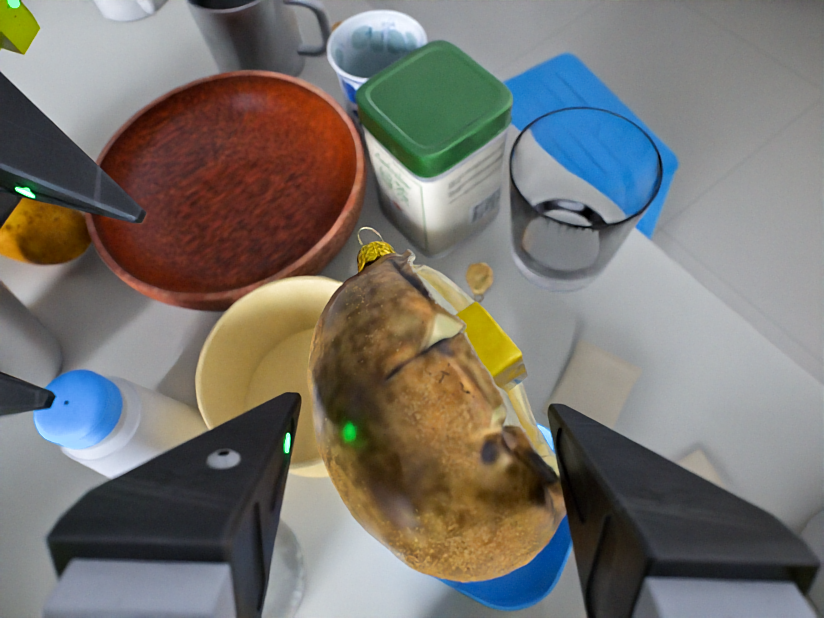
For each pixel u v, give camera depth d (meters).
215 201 0.458
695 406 0.374
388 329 0.134
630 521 0.093
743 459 0.358
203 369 0.332
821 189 1.304
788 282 1.214
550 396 0.383
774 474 0.353
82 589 0.079
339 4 0.561
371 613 0.336
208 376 0.337
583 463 0.116
